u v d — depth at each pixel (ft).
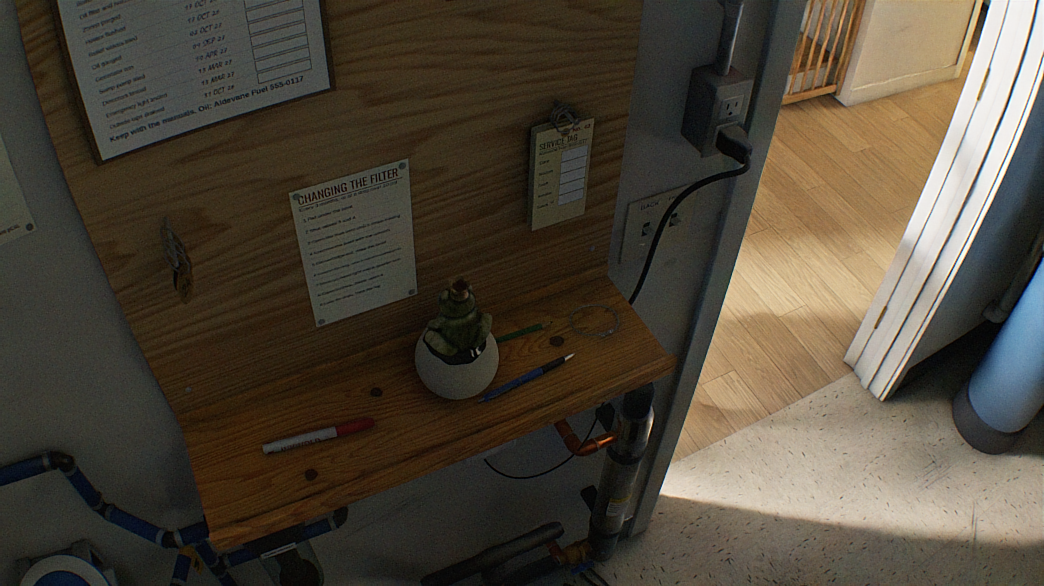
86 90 1.883
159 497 3.341
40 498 2.957
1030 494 6.526
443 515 4.680
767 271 8.486
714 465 6.869
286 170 2.456
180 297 2.289
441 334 2.895
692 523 6.485
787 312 8.094
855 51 10.194
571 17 2.553
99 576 3.144
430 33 2.356
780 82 3.274
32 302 2.330
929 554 6.196
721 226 3.854
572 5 2.519
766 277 8.425
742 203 3.771
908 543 6.286
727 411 7.258
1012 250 6.600
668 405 5.005
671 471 6.827
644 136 3.196
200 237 2.466
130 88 1.954
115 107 1.967
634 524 6.214
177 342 2.719
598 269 3.568
